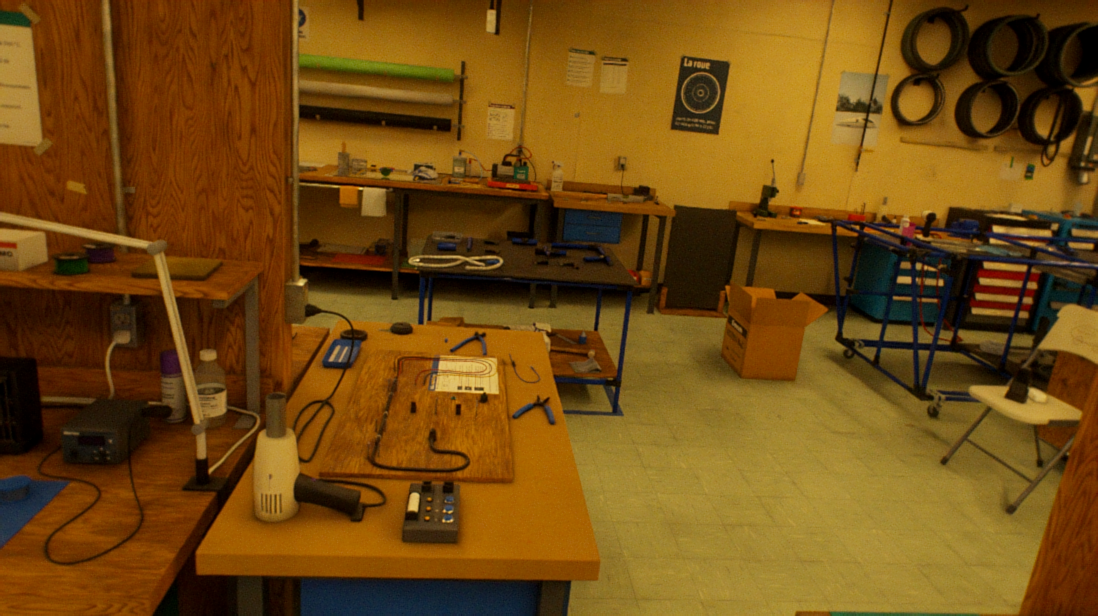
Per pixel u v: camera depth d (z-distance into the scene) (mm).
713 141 6148
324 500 1352
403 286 5914
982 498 3372
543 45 5797
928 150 6359
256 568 1251
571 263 3939
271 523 1329
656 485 3196
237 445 1622
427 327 2484
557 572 1315
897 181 6410
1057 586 1345
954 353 5578
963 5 6040
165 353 1674
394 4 5605
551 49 5811
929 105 6248
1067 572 1338
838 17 5965
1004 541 3030
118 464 1509
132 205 1684
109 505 1370
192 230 1713
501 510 1442
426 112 5850
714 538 2843
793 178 6308
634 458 3420
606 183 6157
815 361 5068
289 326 1871
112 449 1484
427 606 1423
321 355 2144
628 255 6354
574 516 1446
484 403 1897
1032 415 3207
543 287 6280
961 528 3096
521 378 2112
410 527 1307
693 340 5264
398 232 5385
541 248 4303
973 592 2669
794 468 3479
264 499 1317
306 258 5482
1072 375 3660
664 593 2492
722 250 5865
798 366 4930
